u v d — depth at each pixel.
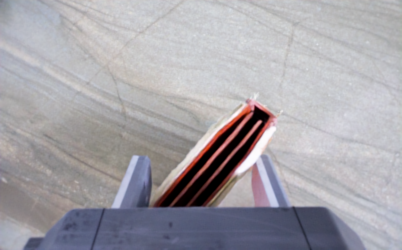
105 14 0.339
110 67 0.323
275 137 0.290
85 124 0.311
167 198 0.181
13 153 0.312
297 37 0.311
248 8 0.324
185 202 0.199
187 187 0.172
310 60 0.304
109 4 0.341
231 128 0.188
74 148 0.307
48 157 0.307
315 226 0.111
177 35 0.324
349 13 0.311
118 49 0.327
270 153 0.287
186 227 0.111
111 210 0.119
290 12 0.318
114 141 0.304
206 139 0.181
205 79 0.310
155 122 0.305
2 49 0.341
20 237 0.292
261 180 0.158
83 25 0.338
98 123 0.310
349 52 0.302
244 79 0.306
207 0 0.331
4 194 0.303
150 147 0.299
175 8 0.332
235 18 0.322
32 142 0.313
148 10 0.335
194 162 0.175
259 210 0.118
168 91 0.311
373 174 0.274
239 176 0.170
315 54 0.305
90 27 0.337
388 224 0.263
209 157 0.203
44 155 0.308
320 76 0.299
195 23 0.326
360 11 0.311
